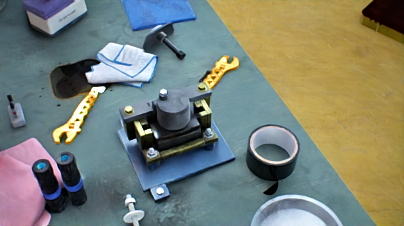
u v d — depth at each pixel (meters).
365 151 1.923
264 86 1.031
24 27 1.150
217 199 0.845
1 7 1.189
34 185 0.846
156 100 0.846
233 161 0.900
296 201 0.810
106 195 0.847
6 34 1.132
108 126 0.951
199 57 1.089
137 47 1.108
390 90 2.150
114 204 0.835
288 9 2.534
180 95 0.833
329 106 2.081
